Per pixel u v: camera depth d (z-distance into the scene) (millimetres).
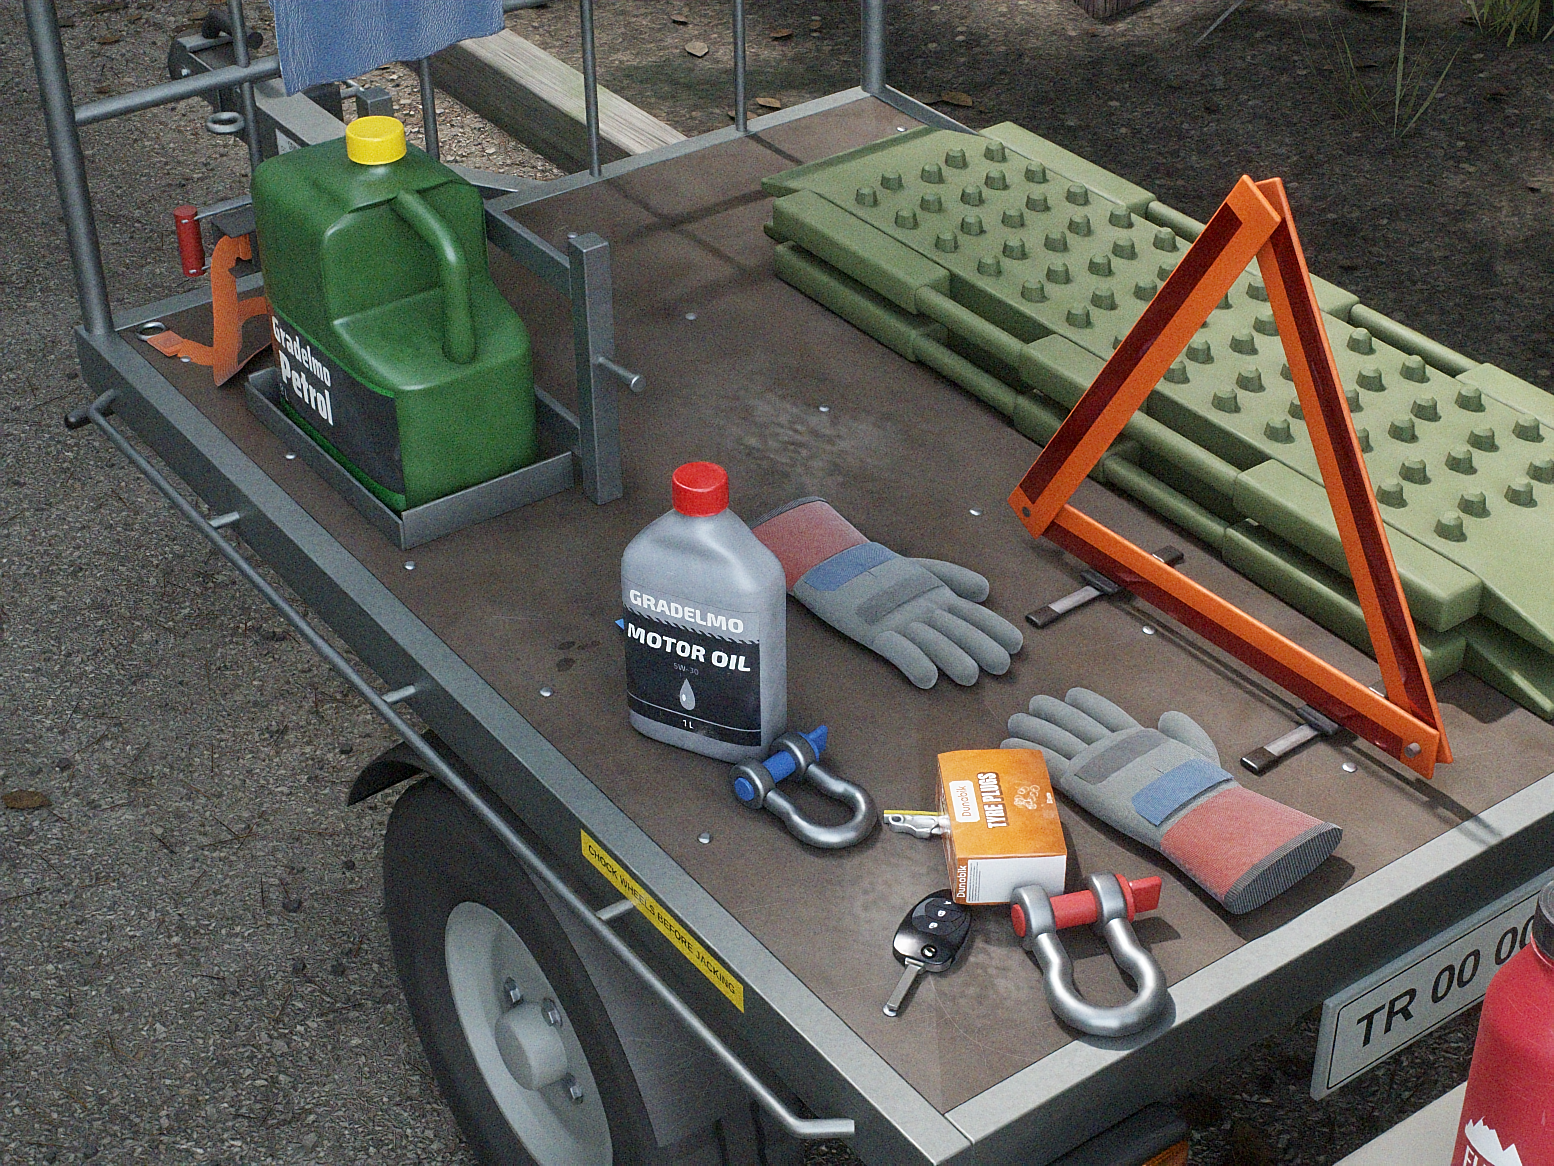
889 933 1698
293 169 2095
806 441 2219
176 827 2757
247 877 2688
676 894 1730
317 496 2152
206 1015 2519
